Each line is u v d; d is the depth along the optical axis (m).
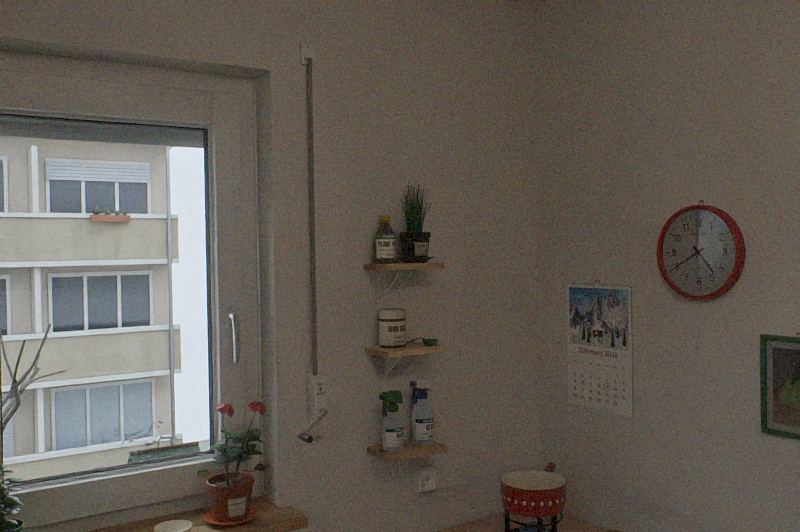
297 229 2.113
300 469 2.121
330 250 2.169
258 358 2.171
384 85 2.266
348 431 2.204
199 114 2.061
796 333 1.817
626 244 2.272
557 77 2.503
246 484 1.954
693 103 2.064
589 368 2.403
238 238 2.123
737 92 1.951
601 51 2.339
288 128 2.096
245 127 2.155
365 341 2.234
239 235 2.125
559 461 2.536
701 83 2.041
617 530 2.168
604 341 2.347
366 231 2.234
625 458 2.294
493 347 2.500
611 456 2.341
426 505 2.356
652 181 2.186
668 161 2.137
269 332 2.117
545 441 2.592
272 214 2.080
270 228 2.094
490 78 2.488
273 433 2.109
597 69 2.354
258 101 2.148
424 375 2.350
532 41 2.588
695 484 2.086
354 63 2.209
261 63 2.052
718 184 2.004
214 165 2.090
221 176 2.095
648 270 2.205
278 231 2.082
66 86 1.878
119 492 1.951
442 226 2.385
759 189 1.906
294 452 2.111
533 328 2.597
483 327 2.477
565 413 2.507
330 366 2.171
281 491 2.090
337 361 2.183
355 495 2.218
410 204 2.217
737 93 1.951
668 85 2.131
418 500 2.340
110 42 1.840
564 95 2.478
